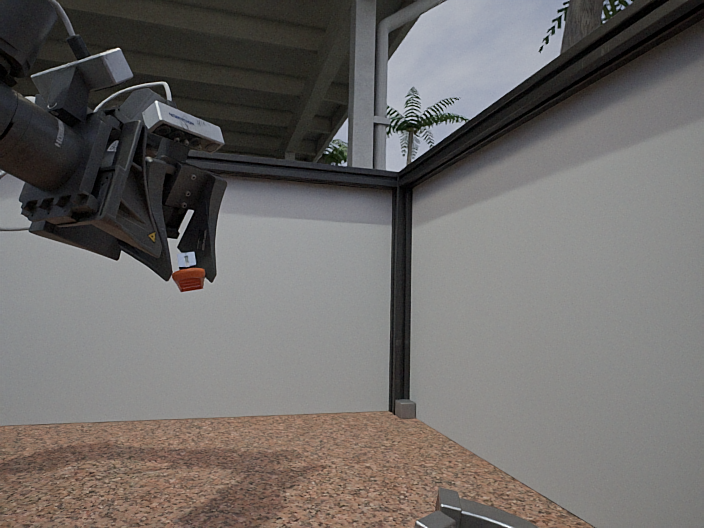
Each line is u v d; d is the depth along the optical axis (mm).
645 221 510
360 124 1940
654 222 499
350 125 1974
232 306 1057
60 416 950
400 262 1130
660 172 495
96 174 377
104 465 722
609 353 549
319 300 1111
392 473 719
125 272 1003
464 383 868
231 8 2635
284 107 3966
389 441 885
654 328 493
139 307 1005
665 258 485
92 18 2763
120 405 981
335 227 1135
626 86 543
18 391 934
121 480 665
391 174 1141
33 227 408
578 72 566
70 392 958
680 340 465
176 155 518
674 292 473
